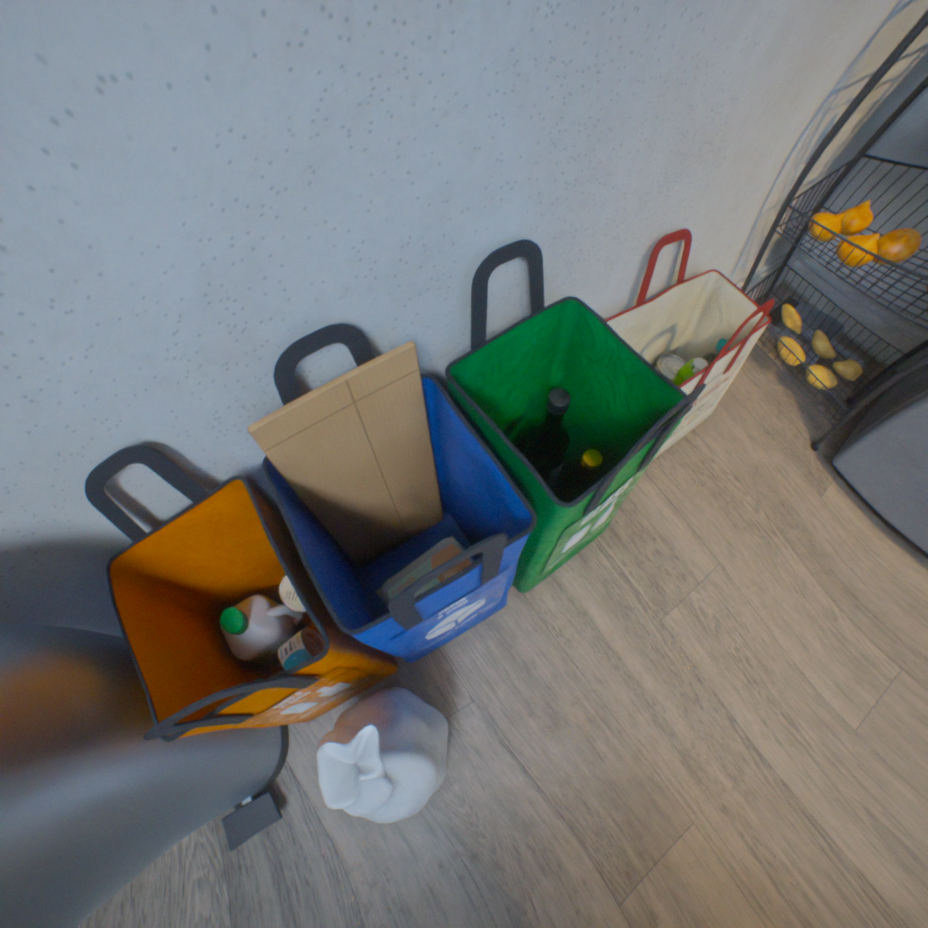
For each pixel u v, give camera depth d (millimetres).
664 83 400
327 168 310
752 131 558
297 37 218
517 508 484
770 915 536
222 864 577
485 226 456
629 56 351
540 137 392
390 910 545
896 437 701
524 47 298
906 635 712
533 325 595
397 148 329
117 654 390
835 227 712
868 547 806
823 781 604
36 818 260
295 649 581
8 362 253
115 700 337
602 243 592
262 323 391
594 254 603
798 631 732
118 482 404
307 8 210
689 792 608
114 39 183
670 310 821
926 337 971
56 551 404
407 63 267
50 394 288
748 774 614
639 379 570
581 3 290
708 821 585
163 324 323
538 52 307
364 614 607
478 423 531
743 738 644
